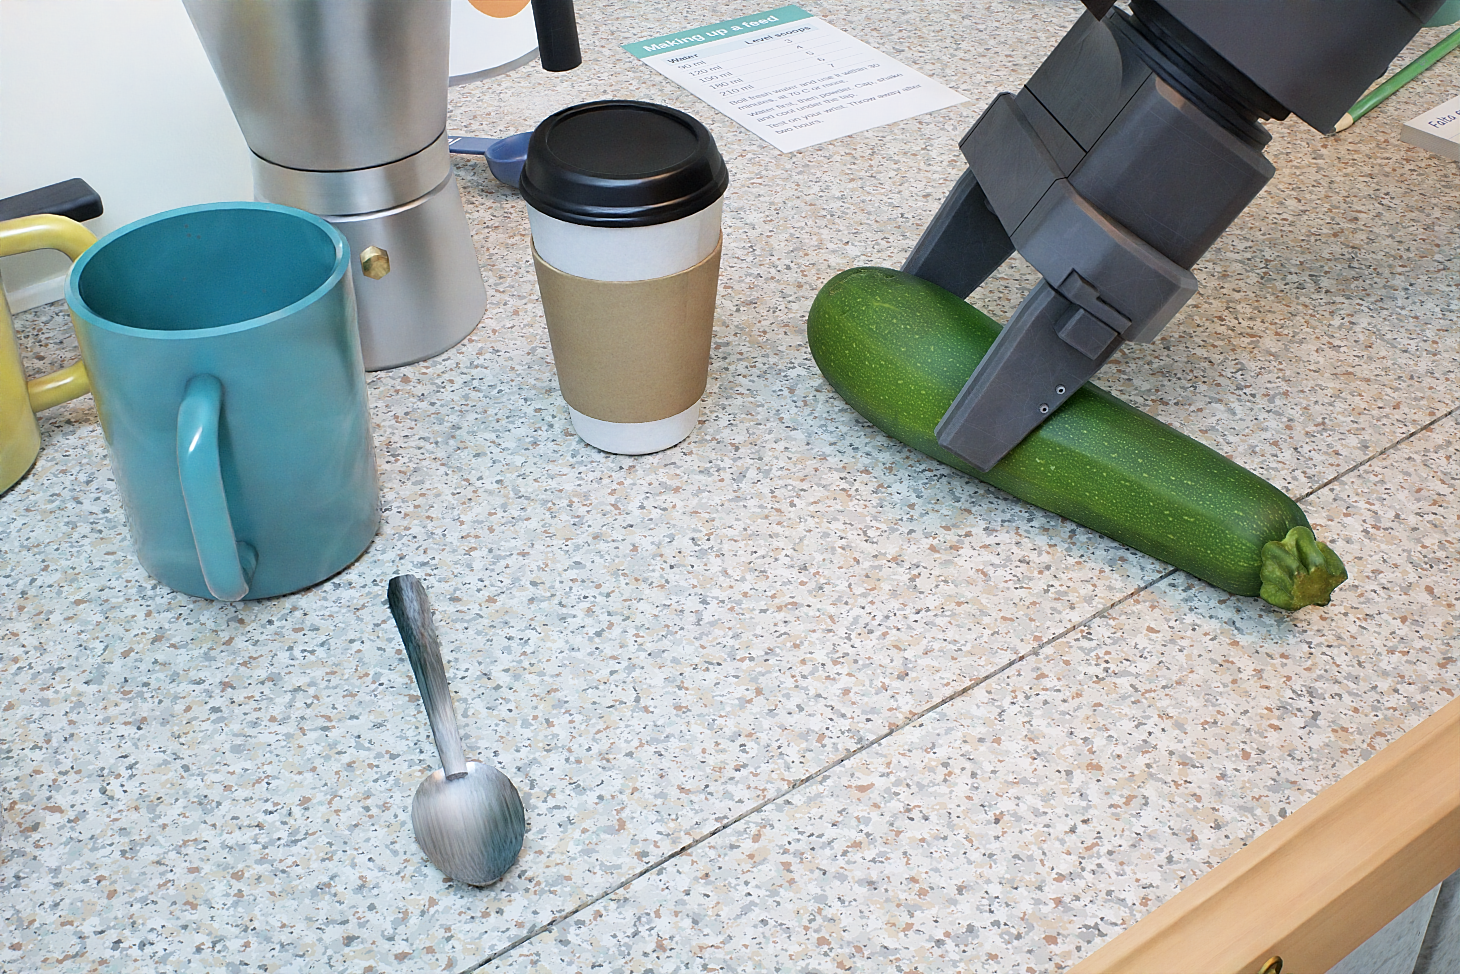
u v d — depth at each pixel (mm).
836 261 728
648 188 550
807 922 452
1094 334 537
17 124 682
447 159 657
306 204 632
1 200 679
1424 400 642
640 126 582
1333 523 584
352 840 476
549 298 585
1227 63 529
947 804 485
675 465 613
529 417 638
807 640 539
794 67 886
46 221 580
